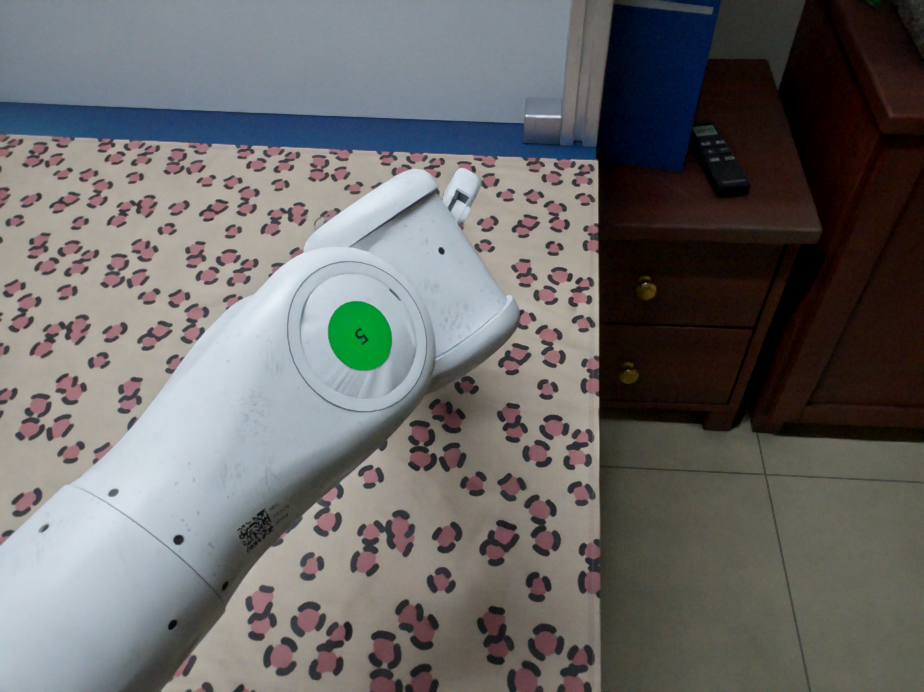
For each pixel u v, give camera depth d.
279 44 0.894
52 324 0.747
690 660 1.265
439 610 0.559
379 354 0.346
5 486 0.635
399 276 0.361
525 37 0.857
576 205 0.837
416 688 0.526
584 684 0.525
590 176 0.867
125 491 0.299
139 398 0.688
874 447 1.509
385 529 0.601
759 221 1.143
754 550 1.381
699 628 1.297
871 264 1.181
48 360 0.719
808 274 1.270
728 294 1.273
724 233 1.145
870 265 1.182
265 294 0.331
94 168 0.901
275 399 0.320
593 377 0.689
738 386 1.438
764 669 1.253
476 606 0.561
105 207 0.856
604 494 1.459
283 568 0.583
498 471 0.631
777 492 1.452
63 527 0.290
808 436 1.528
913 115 0.991
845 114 1.151
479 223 0.823
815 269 1.241
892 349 1.321
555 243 0.800
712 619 1.306
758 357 1.512
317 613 0.561
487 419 0.663
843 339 1.312
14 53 0.940
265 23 0.877
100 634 0.276
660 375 1.431
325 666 0.537
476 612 0.558
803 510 1.428
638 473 1.486
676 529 1.410
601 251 1.226
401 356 0.352
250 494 0.313
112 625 0.279
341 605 0.564
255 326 0.324
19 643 0.266
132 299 0.766
